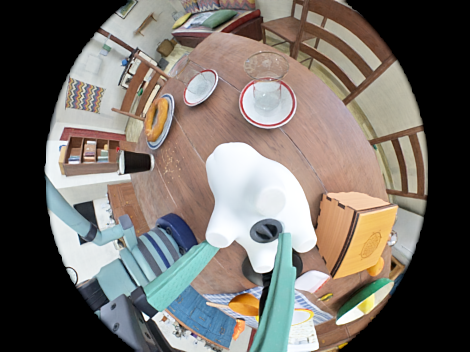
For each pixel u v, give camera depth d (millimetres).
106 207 931
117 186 1109
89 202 601
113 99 1166
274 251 92
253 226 80
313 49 189
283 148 170
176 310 623
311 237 68
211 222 82
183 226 239
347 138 124
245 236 87
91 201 646
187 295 930
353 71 294
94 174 702
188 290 1008
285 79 152
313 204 157
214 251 87
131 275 79
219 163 99
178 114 241
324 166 147
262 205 61
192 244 228
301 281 155
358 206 70
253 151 107
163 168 273
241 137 192
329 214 118
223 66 190
